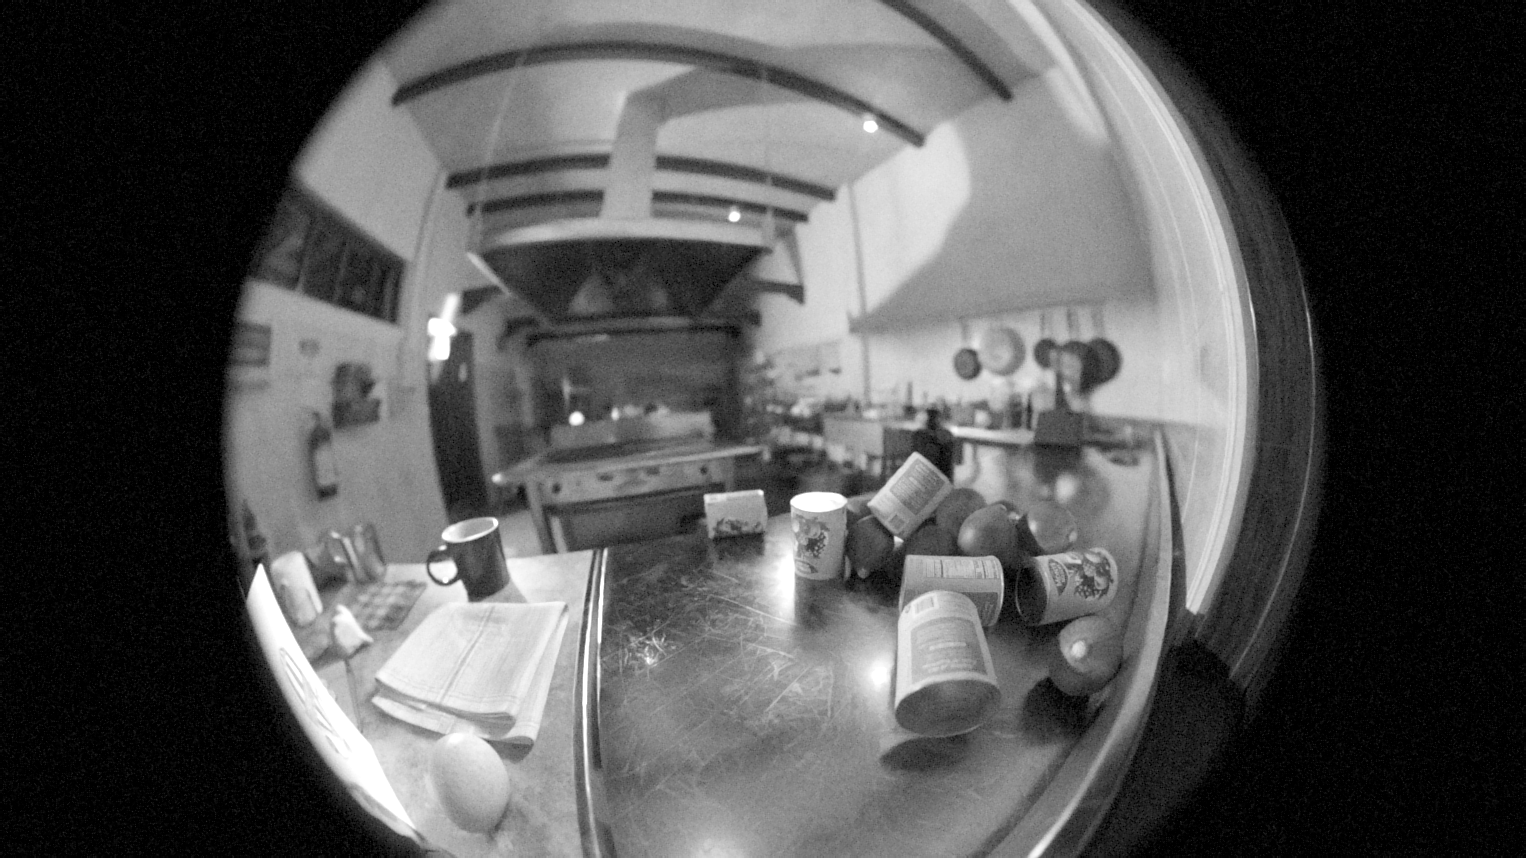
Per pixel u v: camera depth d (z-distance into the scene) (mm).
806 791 126
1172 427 390
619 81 1268
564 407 6318
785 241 4534
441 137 889
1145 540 291
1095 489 548
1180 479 231
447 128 847
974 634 181
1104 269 1147
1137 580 223
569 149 1869
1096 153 839
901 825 89
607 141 1937
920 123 1878
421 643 158
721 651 274
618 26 742
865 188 2931
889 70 1310
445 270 1881
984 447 2247
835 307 3672
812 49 1185
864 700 203
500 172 1667
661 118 1810
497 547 328
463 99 690
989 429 1632
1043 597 223
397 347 1326
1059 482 643
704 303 2564
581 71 1035
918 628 207
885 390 2933
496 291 2527
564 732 148
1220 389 83
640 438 1778
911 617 228
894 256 2812
